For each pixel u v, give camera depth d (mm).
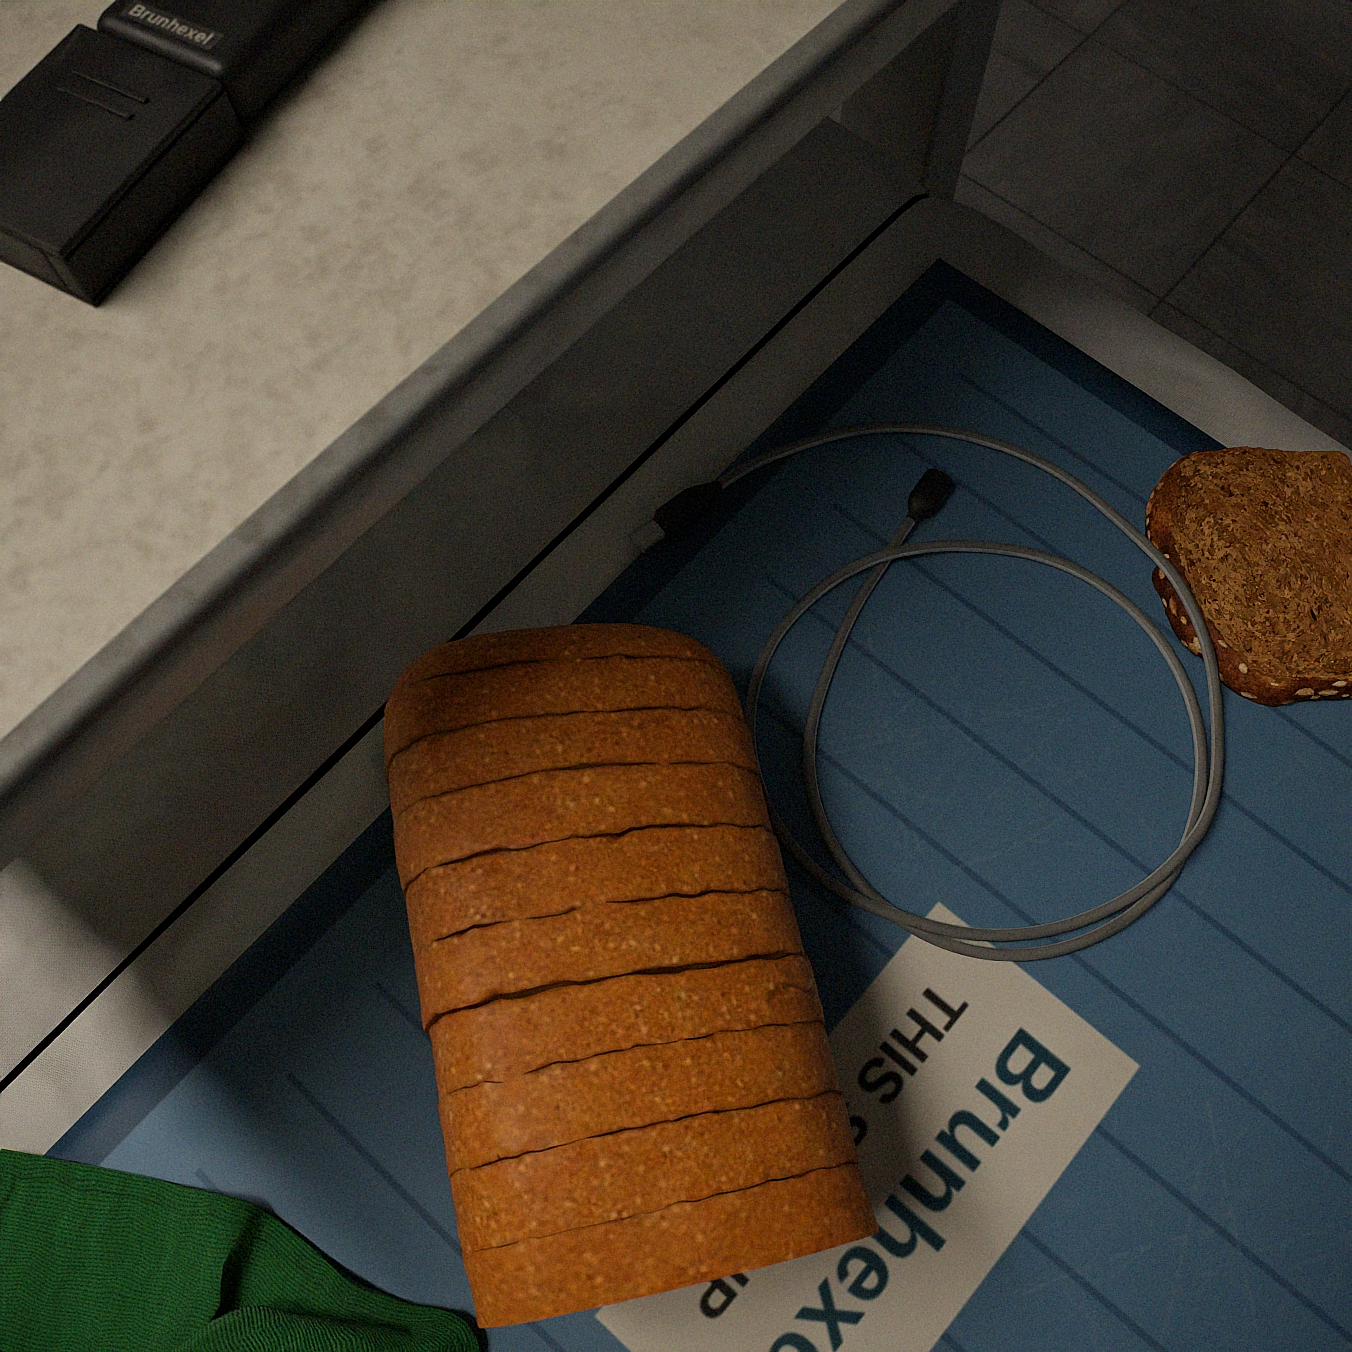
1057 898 517
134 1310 457
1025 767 538
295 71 329
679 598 571
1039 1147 480
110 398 295
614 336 631
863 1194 394
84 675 259
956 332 624
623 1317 461
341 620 573
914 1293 462
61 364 299
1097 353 622
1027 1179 476
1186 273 1452
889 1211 473
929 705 550
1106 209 1489
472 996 372
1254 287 1443
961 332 624
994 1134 483
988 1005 501
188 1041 501
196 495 285
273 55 318
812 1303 461
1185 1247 465
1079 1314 458
